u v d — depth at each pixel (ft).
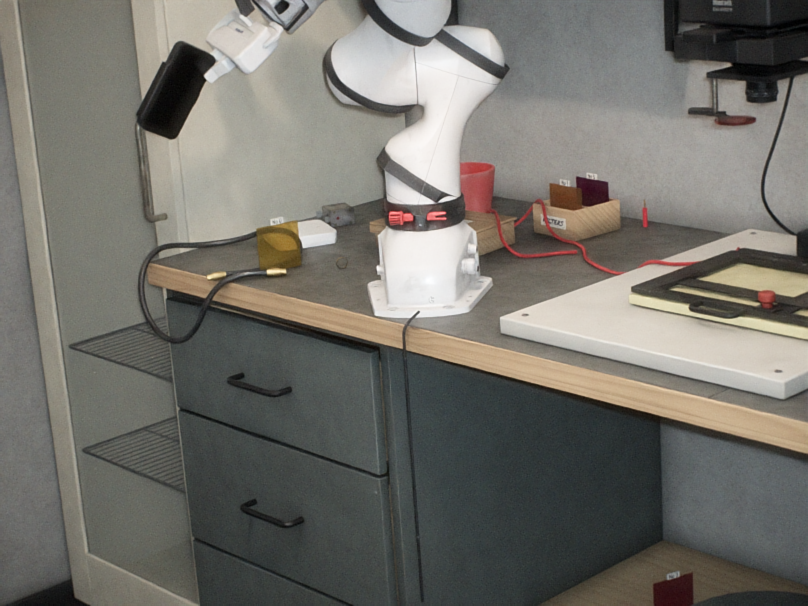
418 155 8.118
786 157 8.738
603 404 9.412
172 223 9.647
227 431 9.282
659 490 9.892
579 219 9.148
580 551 9.479
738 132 8.920
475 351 7.598
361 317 8.124
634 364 7.121
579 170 9.799
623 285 7.992
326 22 10.109
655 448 9.802
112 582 11.156
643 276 8.116
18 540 11.497
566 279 8.460
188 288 9.131
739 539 9.585
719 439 9.517
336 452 8.612
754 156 8.883
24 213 10.837
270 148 9.970
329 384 8.519
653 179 9.416
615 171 9.603
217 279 8.888
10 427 11.317
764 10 7.025
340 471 8.626
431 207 8.165
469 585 8.889
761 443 9.306
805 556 9.269
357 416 8.416
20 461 11.411
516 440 8.962
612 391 7.048
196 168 9.629
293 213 10.168
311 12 8.920
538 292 8.273
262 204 9.996
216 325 9.116
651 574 9.561
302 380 8.675
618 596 9.328
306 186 10.204
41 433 11.491
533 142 10.010
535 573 9.242
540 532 9.215
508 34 9.947
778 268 7.854
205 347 9.242
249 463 9.202
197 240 9.713
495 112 10.177
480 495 8.837
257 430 9.072
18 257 11.156
